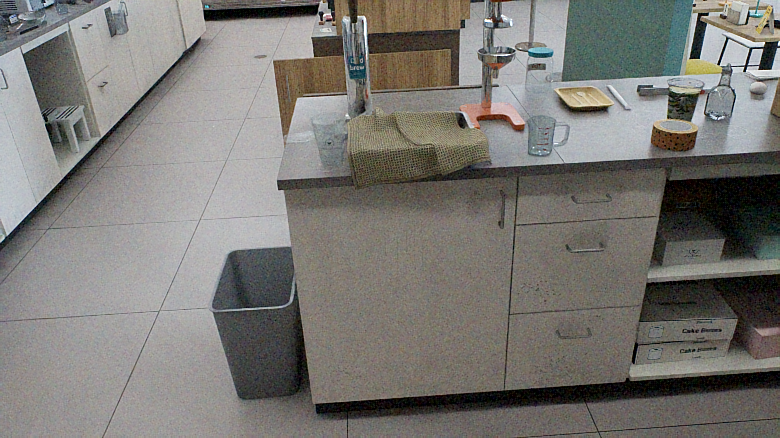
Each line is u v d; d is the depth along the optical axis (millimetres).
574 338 1871
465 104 1991
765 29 3505
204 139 4366
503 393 2087
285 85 3042
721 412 2024
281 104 3085
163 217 3359
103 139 4387
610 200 1649
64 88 3980
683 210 2177
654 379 2026
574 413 2043
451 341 1894
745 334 2098
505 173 1610
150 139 4405
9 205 3064
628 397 2096
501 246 1741
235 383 2121
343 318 1828
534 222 1710
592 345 1936
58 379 2275
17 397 2201
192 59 6387
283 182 1585
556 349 1935
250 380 2107
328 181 1591
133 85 4803
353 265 1742
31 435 2045
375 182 1595
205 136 4418
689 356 2066
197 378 2253
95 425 2073
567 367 1974
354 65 1855
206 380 2242
